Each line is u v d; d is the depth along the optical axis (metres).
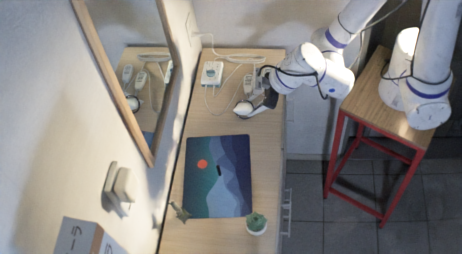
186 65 1.561
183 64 1.517
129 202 0.893
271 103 1.350
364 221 2.120
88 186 0.783
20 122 0.565
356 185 2.275
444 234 1.994
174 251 1.181
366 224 2.106
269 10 1.625
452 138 2.407
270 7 1.613
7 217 0.510
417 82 1.240
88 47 0.790
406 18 1.768
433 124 1.333
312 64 1.212
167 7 1.306
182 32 1.494
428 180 2.239
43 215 0.611
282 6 1.603
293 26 1.674
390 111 1.576
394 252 1.973
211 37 1.766
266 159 1.385
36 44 0.609
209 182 1.337
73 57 0.731
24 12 0.572
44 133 0.632
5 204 0.510
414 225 2.062
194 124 1.507
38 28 0.613
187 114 1.587
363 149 2.429
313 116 2.108
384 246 2.005
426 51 1.142
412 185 2.231
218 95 1.592
